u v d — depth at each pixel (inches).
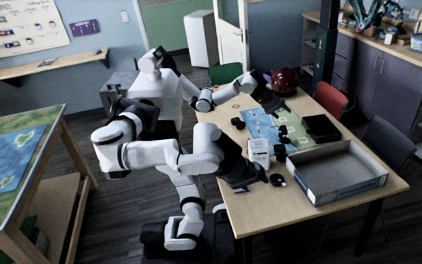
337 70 124.63
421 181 86.60
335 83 128.53
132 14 127.10
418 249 69.31
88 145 126.88
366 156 55.06
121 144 26.81
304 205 50.15
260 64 155.70
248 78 49.99
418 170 90.49
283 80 79.25
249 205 51.62
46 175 112.34
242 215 49.97
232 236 70.86
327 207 49.17
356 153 58.10
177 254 69.48
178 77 47.67
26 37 121.53
